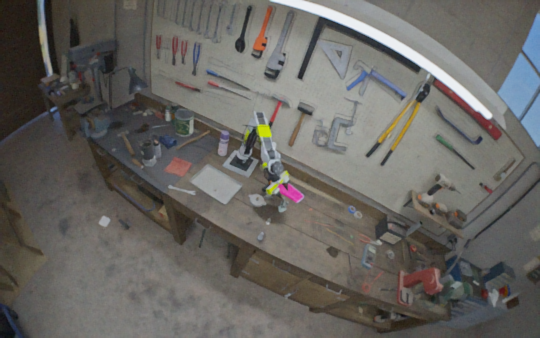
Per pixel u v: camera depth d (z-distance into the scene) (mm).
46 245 1126
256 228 1130
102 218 1589
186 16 1040
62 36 1593
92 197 1703
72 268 1147
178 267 1587
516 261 1013
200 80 1336
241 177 1378
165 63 1341
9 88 1239
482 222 1065
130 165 1155
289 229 1188
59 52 1789
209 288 1545
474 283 1116
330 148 1290
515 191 788
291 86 1135
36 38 1318
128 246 1539
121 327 1031
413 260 1248
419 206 1083
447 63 382
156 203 1742
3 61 916
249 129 1181
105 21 1253
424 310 942
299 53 993
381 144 1128
